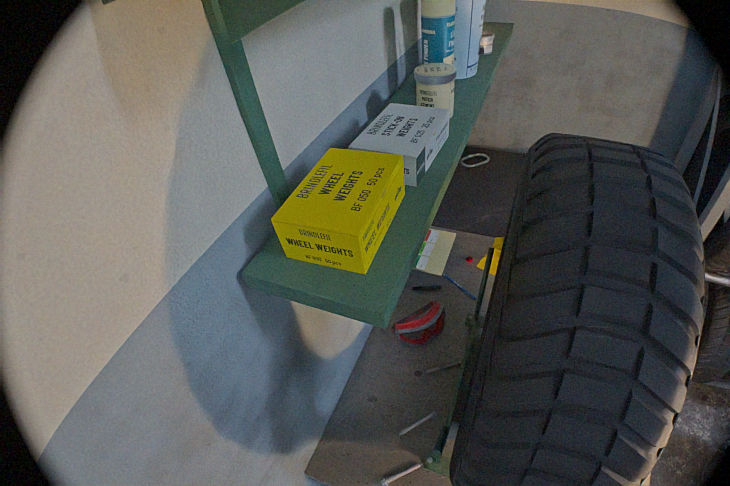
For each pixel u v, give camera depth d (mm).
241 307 444
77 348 253
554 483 310
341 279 387
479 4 642
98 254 258
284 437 635
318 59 475
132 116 258
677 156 1181
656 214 305
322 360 724
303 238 379
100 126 235
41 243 214
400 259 399
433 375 886
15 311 201
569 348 293
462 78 757
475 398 348
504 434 316
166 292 330
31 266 209
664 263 288
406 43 767
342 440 798
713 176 1219
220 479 470
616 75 1190
